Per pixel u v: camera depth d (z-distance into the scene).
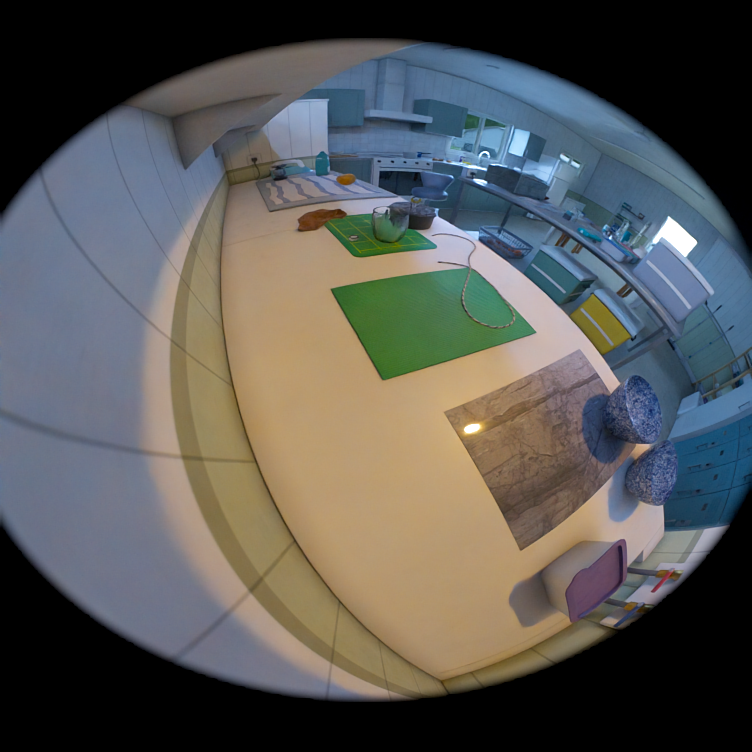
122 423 0.094
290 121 0.651
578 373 0.355
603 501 0.229
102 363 0.091
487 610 0.146
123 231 0.110
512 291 0.457
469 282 0.454
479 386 0.338
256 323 0.384
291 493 0.256
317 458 0.281
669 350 1.654
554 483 0.258
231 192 0.898
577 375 0.353
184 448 0.148
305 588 0.148
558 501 0.242
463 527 0.235
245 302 0.410
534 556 0.197
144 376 0.134
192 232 0.306
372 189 0.774
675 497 0.424
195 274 0.302
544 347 0.382
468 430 0.303
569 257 1.231
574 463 0.271
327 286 0.433
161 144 0.107
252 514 0.184
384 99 0.907
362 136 1.593
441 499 0.257
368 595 0.179
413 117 1.141
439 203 2.611
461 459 0.284
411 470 0.277
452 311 0.406
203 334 0.283
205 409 0.215
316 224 0.568
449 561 0.208
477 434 0.300
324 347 0.363
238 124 0.350
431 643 0.107
